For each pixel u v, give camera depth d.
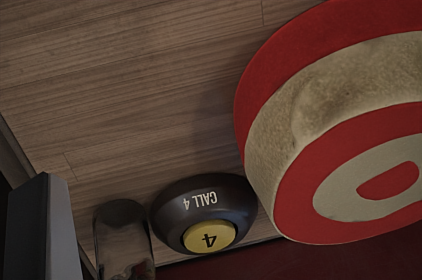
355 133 0.312
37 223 0.145
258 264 0.913
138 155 0.407
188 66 0.355
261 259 0.917
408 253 0.889
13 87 0.341
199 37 0.339
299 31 0.334
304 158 0.321
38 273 0.136
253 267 0.911
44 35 0.318
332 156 0.325
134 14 0.319
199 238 0.441
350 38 0.316
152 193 0.442
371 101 0.301
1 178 1.155
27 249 0.143
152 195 0.444
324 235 0.407
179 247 0.453
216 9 0.327
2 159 0.428
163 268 0.935
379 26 0.316
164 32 0.332
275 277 0.896
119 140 0.392
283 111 0.326
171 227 0.433
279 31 0.343
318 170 0.334
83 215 0.447
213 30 0.338
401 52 0.308
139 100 0.368
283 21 0.342
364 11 0.324
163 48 0.341
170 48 0.342
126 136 0.390
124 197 0.440
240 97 0.367
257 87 0.348
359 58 0.309
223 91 0.376
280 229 0.383
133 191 0.436
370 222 0.406
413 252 0.889
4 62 0.326
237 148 0.421
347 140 0.316
